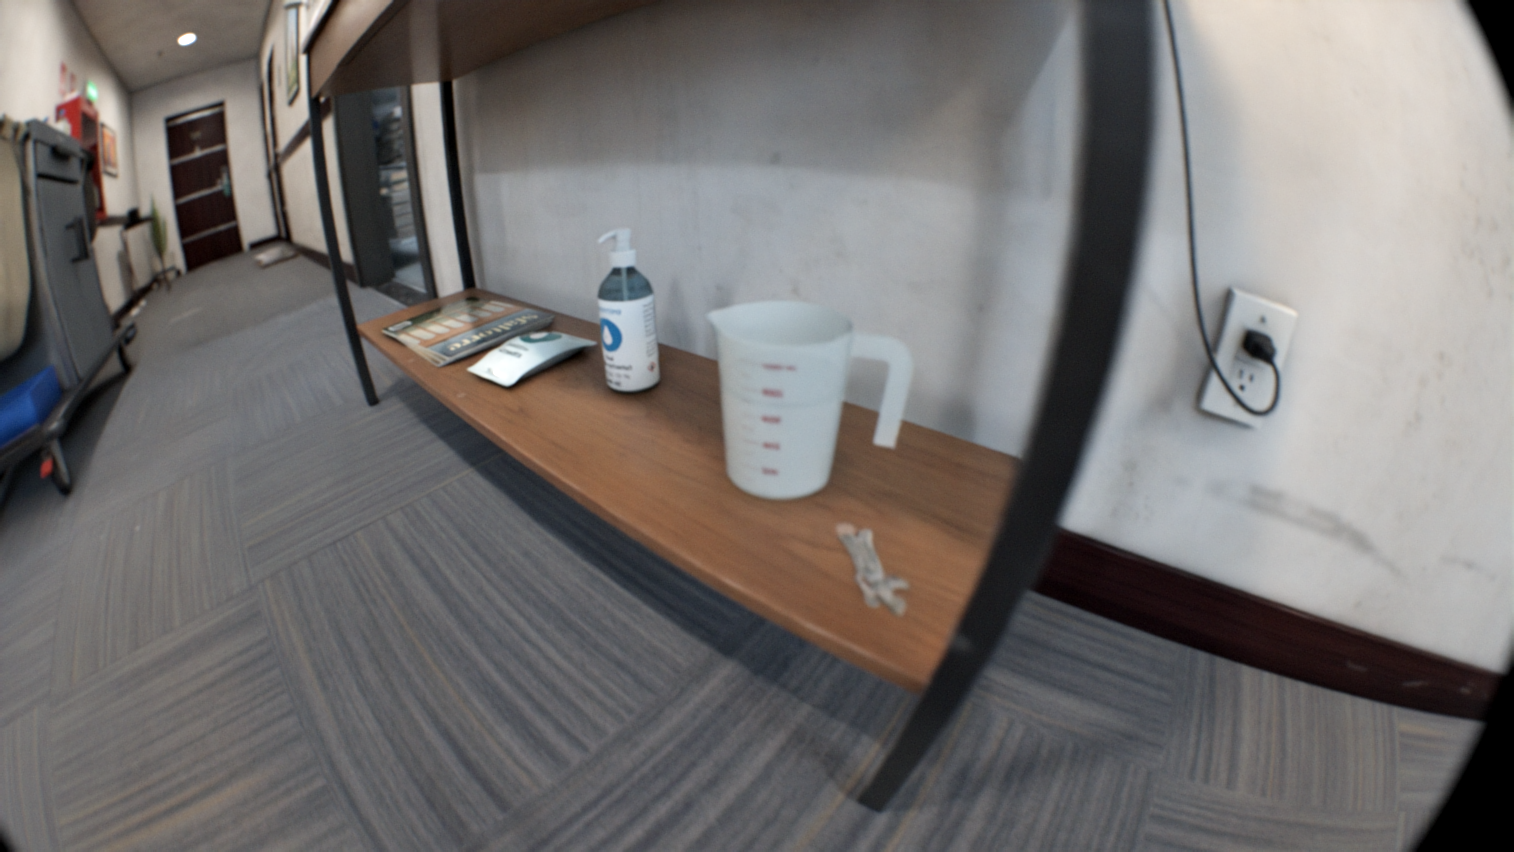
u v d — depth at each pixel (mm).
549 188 867
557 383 656
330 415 966
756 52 528
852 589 345
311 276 2483
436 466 806
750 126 575
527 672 468
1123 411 413
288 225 4047
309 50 654
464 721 405
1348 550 233
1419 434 153
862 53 454
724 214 650
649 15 594
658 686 461
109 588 411
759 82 543
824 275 591
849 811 330
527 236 967
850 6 437
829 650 315
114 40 1556
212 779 249
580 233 854
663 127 657
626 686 460
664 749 397
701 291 725
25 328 526
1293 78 184
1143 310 371
